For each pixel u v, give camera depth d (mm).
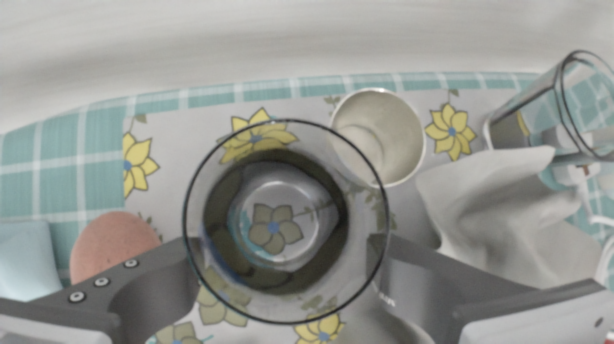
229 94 237
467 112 256
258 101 237
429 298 94
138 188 216
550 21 293
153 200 216
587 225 255
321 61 361
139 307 87
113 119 223
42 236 184
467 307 58
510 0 258
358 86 250
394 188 237
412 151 196
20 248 168
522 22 297
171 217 215
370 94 191
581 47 357
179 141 225
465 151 248
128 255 158
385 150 236
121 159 219
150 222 213
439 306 90
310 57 348
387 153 233
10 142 209
